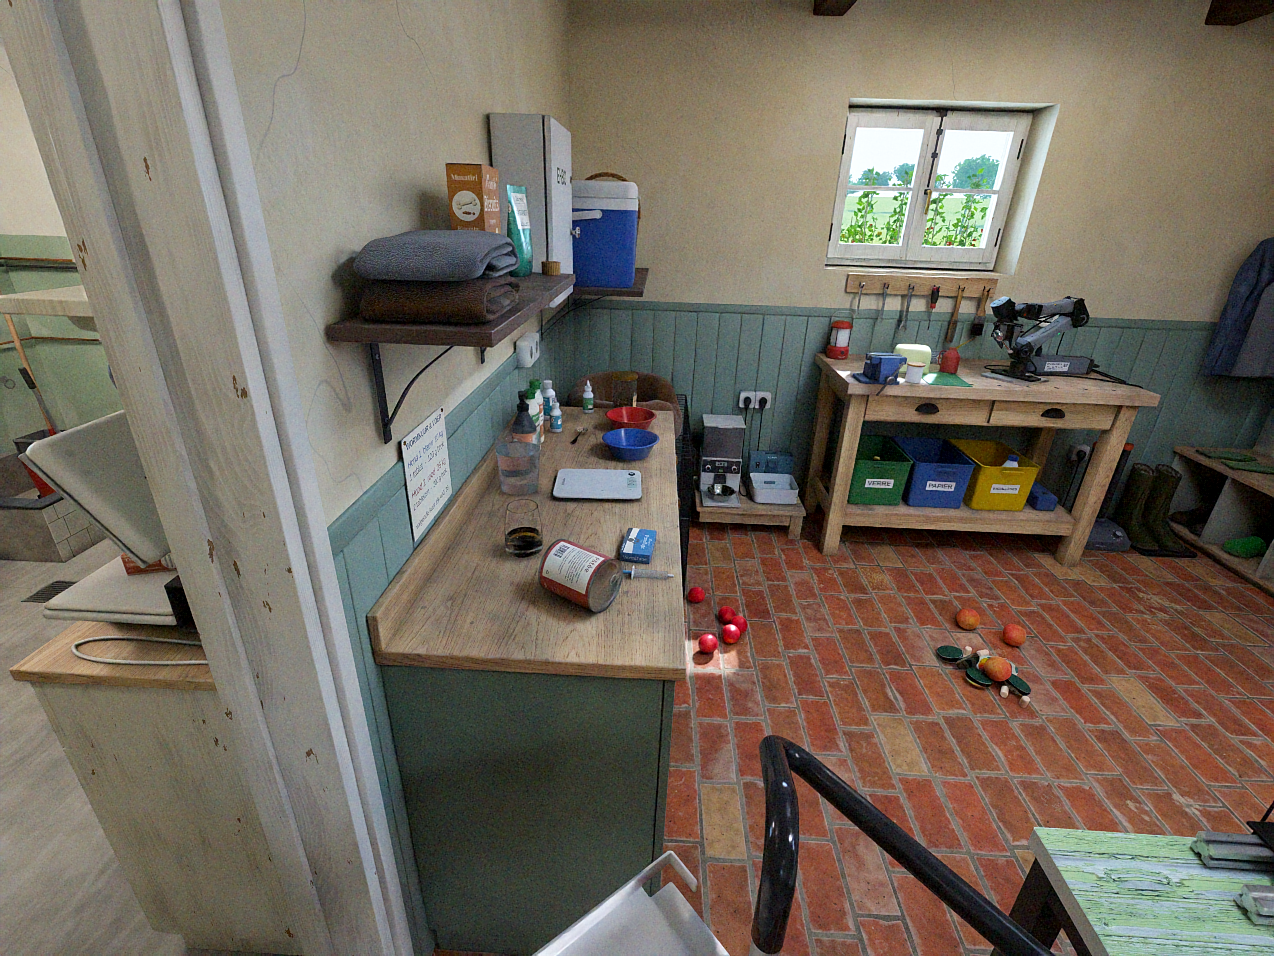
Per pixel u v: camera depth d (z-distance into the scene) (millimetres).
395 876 1060
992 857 1553
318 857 956
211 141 573
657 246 2909
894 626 2425
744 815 1641
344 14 808
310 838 938
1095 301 2922
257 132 646
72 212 574
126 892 1411
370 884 988
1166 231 2784
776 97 2637
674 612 1067
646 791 1076
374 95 900
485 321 809
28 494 3135
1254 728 1983
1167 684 2160
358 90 852
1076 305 2525
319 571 771
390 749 1043
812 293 2964
